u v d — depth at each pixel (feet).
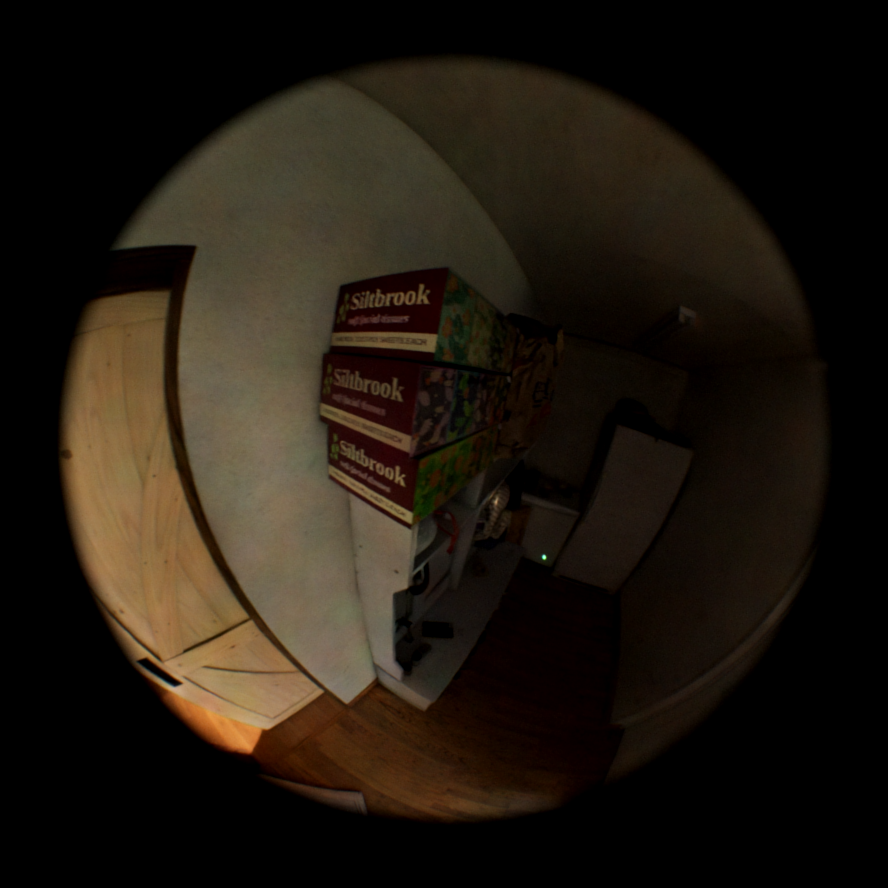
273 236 0.613
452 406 1.137
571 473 8.285
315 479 1.331
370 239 1.065
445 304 0.815
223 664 0.903
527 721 2.309
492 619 5.379
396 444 0.957
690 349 3.583
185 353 0.504
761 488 1.428
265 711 1.149
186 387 0.551
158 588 0.547
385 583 1.625
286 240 0.678
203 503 0.696
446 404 1.082
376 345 0.978
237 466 0.857
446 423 1.135
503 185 1.362
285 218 0.603
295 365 1.020
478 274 2.251
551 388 3.163
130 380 0.439
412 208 1.178
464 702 2.921
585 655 3.905
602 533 5.954
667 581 3.482
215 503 0.758
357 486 1.256
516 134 0.649
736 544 1.690
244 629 1.269
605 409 7.236
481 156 0.991
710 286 1.272
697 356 3.699
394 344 0.929
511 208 1.738
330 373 1.123
